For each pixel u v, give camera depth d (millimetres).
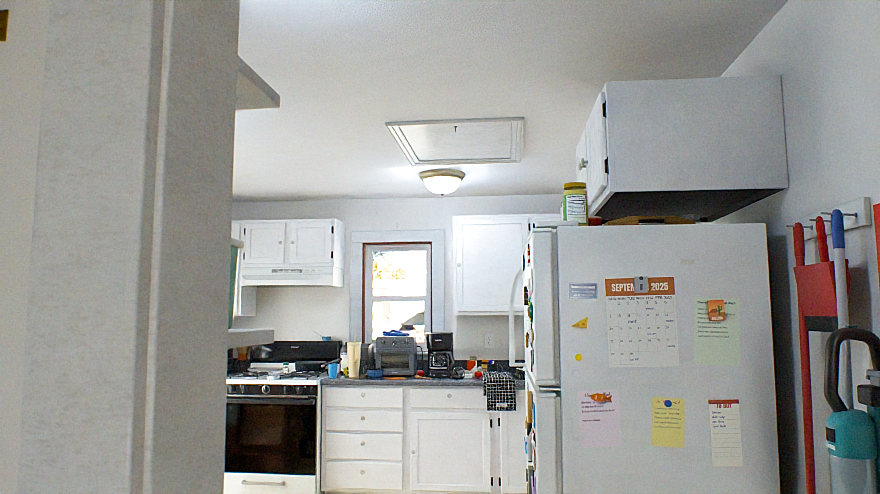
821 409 1715
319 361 4895
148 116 463
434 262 5017
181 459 490
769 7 1917
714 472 1841
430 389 4326
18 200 487
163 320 469
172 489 476
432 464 4275
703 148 1940
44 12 503
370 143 3476
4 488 462
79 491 434
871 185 1462
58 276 454
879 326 1437
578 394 1905
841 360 1467
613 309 1922
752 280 1889
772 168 1909
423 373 4593
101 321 446
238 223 4934
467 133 3287
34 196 485
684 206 2362
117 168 458
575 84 2584
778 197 1977
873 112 1446
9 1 508
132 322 443
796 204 1853
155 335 460
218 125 565
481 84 2583
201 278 529
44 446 441
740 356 1869
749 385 1857
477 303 4647
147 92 463
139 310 448
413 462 4286
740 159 1923
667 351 1892
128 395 438
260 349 5016
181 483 489
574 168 4095
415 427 4310
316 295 5119
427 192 4895
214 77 558
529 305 1983
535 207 4990
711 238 1915
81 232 455
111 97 465
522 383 4235
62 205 460
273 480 4296
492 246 4681
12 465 463
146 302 457
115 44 469
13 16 506
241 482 4285
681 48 2226
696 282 1906
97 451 436
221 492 558
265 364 5001
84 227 456
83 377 443
